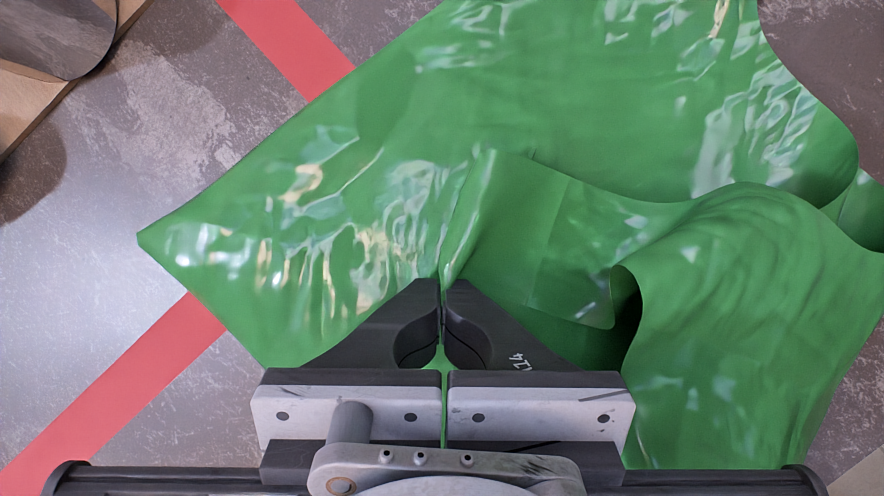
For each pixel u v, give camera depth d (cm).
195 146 23.9
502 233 18.4
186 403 24.7
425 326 15.4
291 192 18.9
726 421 16.7
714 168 21.6
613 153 21.0
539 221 19.3
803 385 17.4
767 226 14.4
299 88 23.2
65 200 24.6
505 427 10.8
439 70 19.5
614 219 20.2
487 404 10.4
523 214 18.7
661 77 21.3
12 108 24.1
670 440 16.3
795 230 14.6
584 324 19.5
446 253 17.1
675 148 21.6
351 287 19.5
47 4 19.6
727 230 14.2
